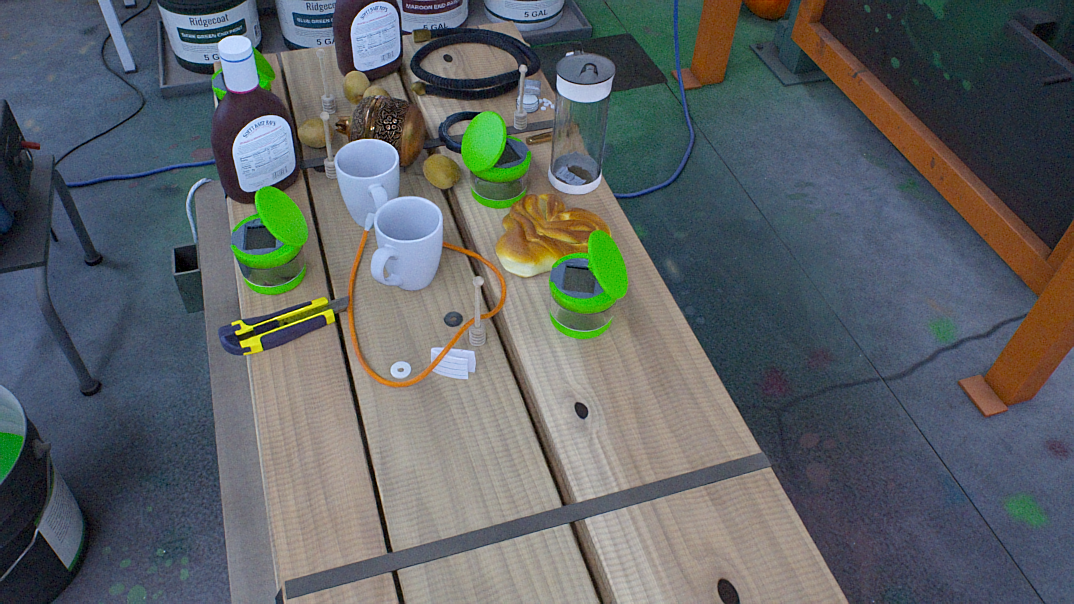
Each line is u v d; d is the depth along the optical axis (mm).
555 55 2784
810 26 2429
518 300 1113
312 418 978
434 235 1049
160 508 1651
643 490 929
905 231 2269
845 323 2040
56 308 1985
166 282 2053
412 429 973
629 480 939
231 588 1209
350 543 877
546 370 1038
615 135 2507
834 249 2212
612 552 881
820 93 2695
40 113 2488
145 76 2632
